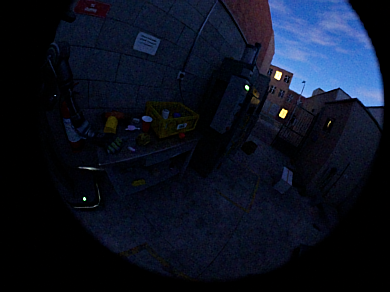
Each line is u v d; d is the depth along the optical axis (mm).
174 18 656
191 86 1272
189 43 929
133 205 559
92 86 410
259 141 3726
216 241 471
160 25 612
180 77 1062
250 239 488
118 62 517
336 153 980
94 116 484
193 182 1242
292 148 3026
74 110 146
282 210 918
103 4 174
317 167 1405
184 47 913
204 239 480
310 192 1186
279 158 2848
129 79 653
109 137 249
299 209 858
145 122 613
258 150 2956
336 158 953
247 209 971
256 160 2364
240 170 1830
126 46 507
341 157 856
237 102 936
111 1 206
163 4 504
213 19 954
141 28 515
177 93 1147
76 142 279
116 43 433
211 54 1257
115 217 307
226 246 409
